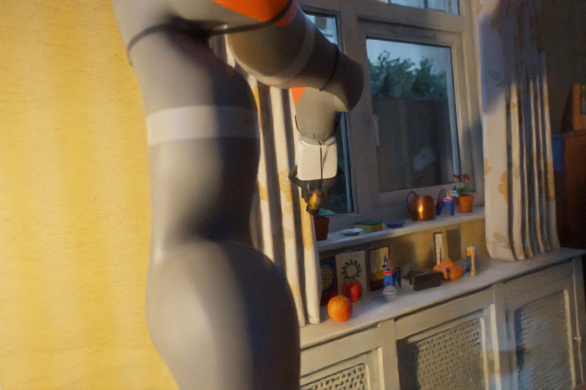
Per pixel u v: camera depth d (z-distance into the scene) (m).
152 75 0.394
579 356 1.473
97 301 0.924
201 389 0.344
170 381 1.001
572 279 1.458
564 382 1.444
